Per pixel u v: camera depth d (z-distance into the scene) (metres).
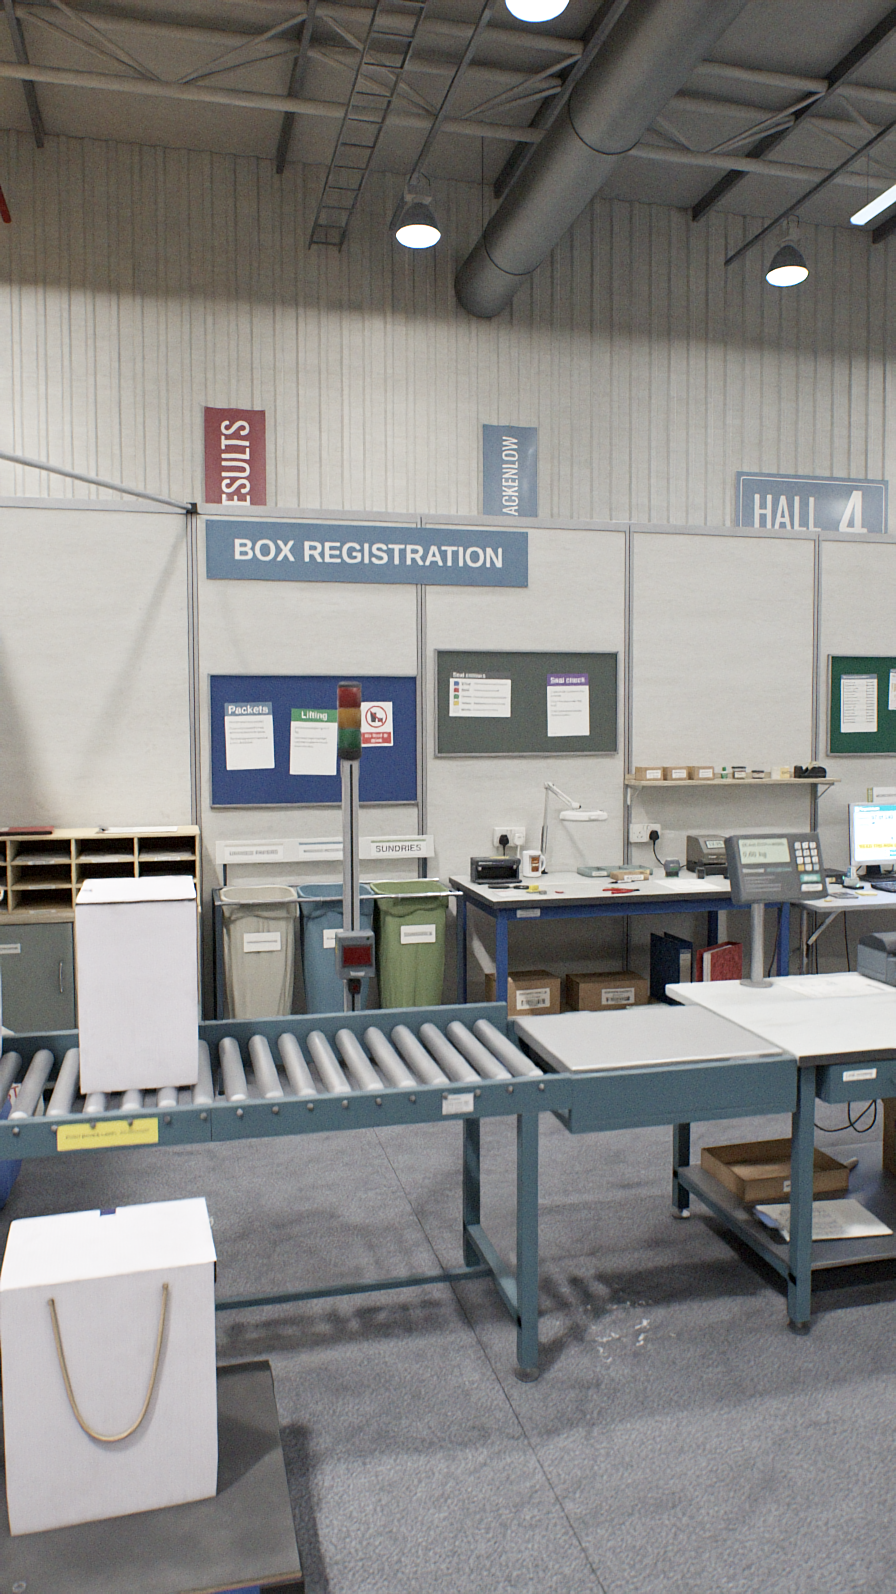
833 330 16.416
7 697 4.675
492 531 5.135
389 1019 2.900
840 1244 2.819
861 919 5.740
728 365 16.021
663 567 5.360
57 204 13.750
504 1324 2.751
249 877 4.965
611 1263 3.062
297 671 4.964
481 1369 2.558
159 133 13.684
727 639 5.464
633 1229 3.268
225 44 11.588
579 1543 2.009
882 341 16.644
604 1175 3.663
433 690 5.120
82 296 13.885
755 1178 3.226
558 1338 2.686
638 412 15.765
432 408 15.010
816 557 5.553
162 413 14.168
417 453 15.031
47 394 13.848
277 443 14.539
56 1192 3.539
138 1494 1.812
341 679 4.995
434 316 14.944
